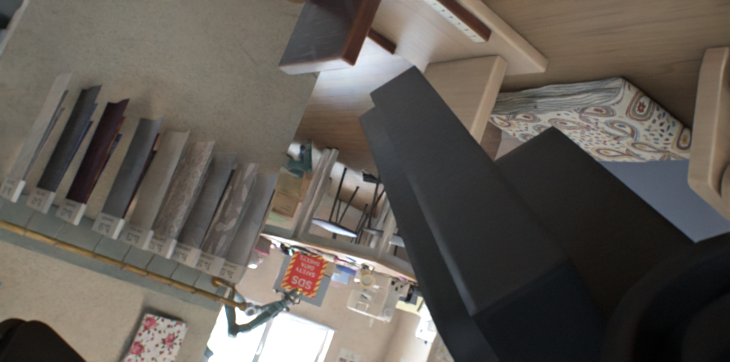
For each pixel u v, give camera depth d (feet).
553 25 1.853
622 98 1.954
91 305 6.606
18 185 5.368
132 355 6.695
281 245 16.924
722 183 1.636
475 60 2.097
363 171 17.361
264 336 21.930
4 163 6.082
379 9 2.035
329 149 16.230
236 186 6.837
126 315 6.818
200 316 7.304
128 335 6.841
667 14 1.616
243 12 7.428
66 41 6.345
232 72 7.385
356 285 23.841
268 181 6.955
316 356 23.295
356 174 18.036
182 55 7.033
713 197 1.680
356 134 14.137
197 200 6.781
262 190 6.984
